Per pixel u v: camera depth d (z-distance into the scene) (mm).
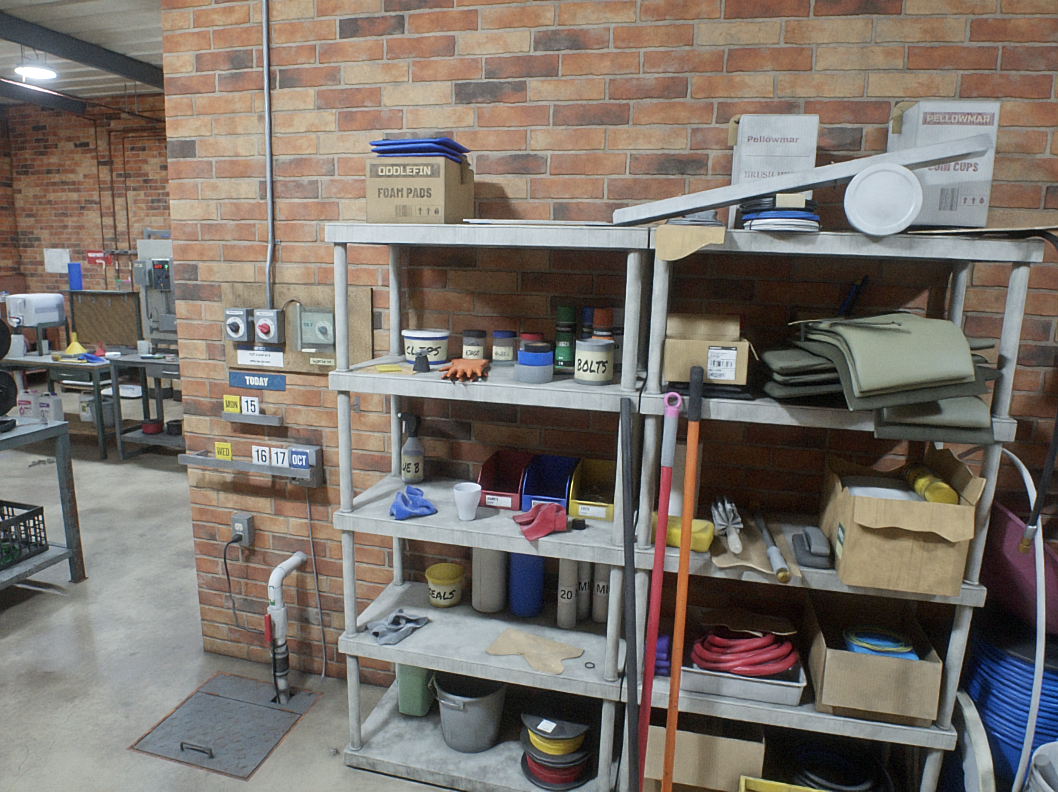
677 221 1690
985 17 1799
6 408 3237
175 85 2416
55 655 2779
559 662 2036
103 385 8037
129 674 2682
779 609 2242
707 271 2102
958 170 1650
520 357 1899
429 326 2352
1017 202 1864
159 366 5197
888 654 1805
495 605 2324
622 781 2011
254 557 2711
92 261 8174
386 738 2290
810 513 2161
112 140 7804
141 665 2747
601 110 2088
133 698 2535
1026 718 1717
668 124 2050
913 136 1674
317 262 2408
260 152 2384
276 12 2276
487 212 2231
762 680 1842
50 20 5161
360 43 2227
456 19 2140
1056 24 1760
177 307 2583
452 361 2107
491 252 2253
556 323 2137
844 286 2016
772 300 2072
